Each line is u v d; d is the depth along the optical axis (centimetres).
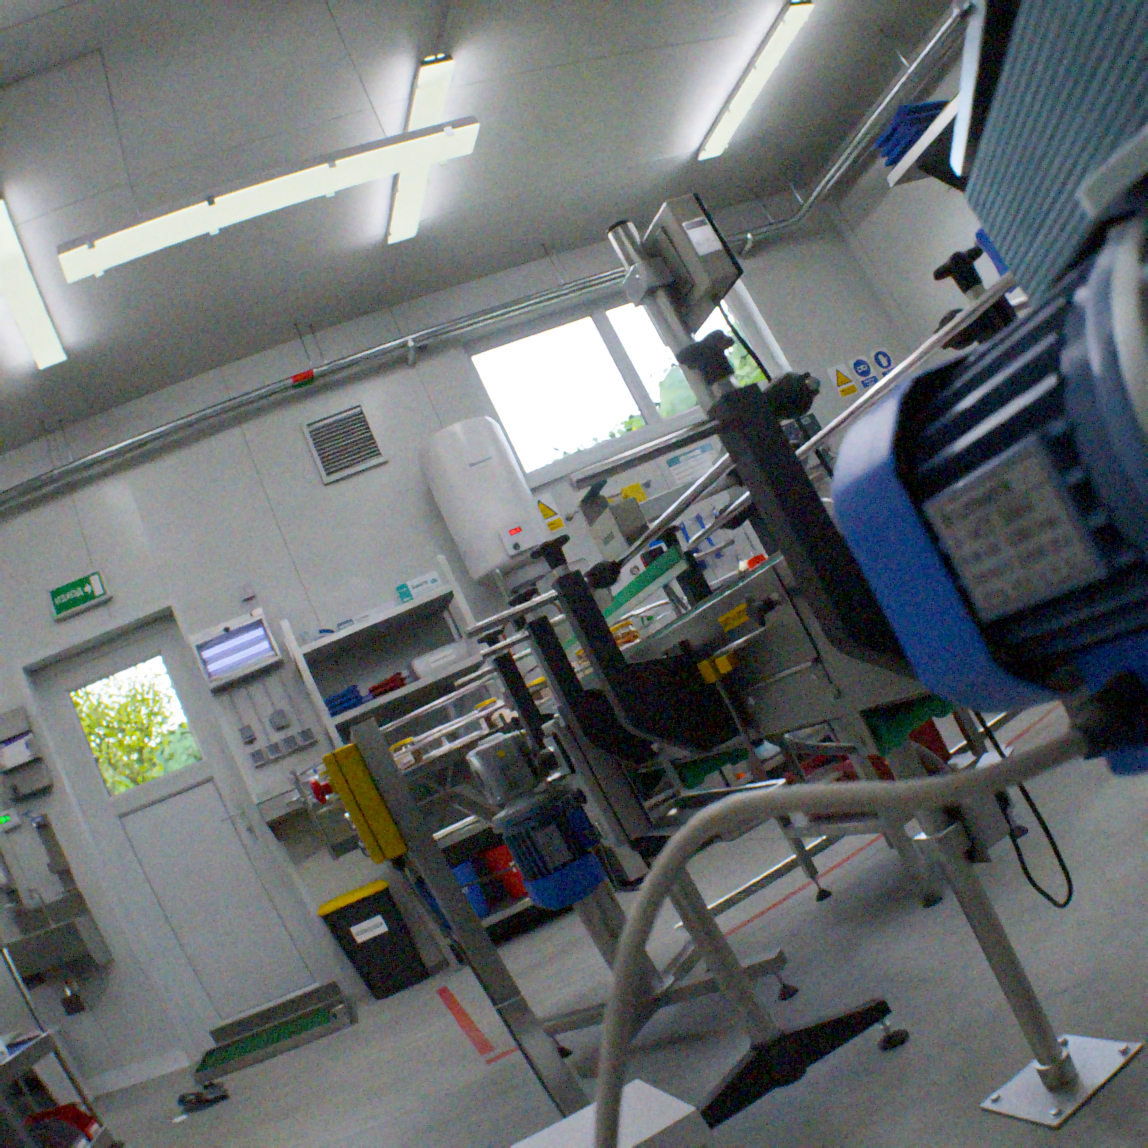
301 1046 338.6
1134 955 135.2
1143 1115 90.8
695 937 149.7
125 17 248.1
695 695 98.3
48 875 374.3
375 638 467.8
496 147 440.0
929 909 213.5
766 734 91.5
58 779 393.2
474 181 458.7
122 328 406.1
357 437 503.1
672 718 96.7
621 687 96.2
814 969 212.0
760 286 619.3
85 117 276.6
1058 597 26.0
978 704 30.6
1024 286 40.9
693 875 383.8
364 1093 246.8
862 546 31.5
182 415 476.7
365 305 518.9
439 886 134.3
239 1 272.0
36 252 321.7
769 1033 145.7
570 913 417.7
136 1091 330.5
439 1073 245.3
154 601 441.0
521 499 476.0
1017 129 32.4
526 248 554.0
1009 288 61.9
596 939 215.0
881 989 180.6
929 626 29.7
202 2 262.7
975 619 28.3
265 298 456.1
